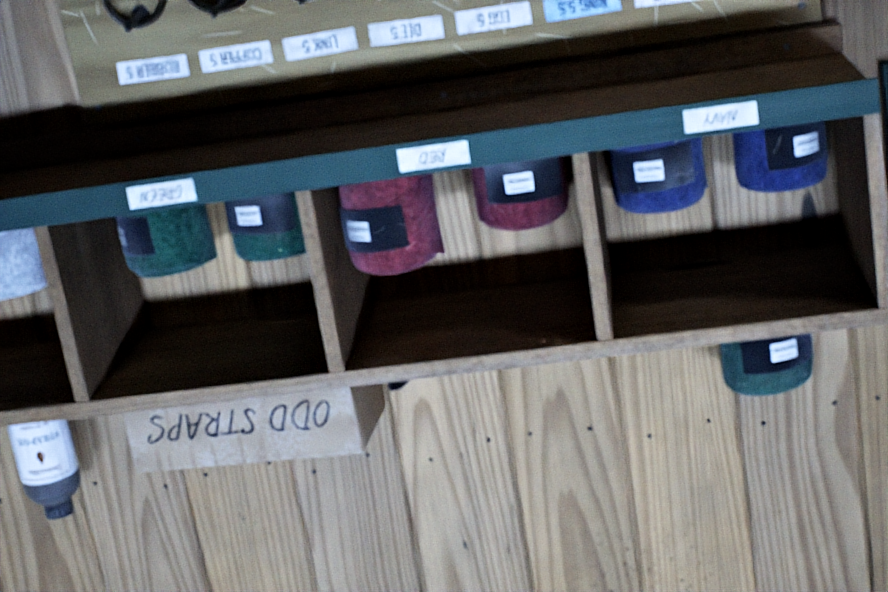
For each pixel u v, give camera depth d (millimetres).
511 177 1626
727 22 1655
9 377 1754
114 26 1724
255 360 1669
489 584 1912
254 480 1901
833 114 1450
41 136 1794
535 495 1869
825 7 1659
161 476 1913
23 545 1963
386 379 1584
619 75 1681
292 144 1656
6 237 1611
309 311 1812
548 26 1676
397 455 1873
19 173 1763
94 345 1663
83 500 1941
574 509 1869
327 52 1708
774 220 1735
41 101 1781
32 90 1778
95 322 1674
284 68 1719
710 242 1750
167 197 1542
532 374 1822
